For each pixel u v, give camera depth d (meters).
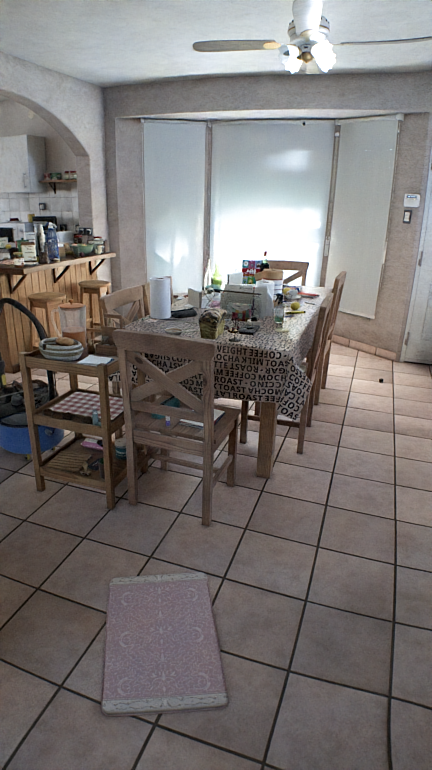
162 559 2.036
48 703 1.403
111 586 1.866
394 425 3.303
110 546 2.106
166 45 3.323
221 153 5.046
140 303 3.084
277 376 2.350
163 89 4.504
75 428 2.253
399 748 1.286
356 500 2.460
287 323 2.789
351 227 4.704
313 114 4.378
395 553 2.086
